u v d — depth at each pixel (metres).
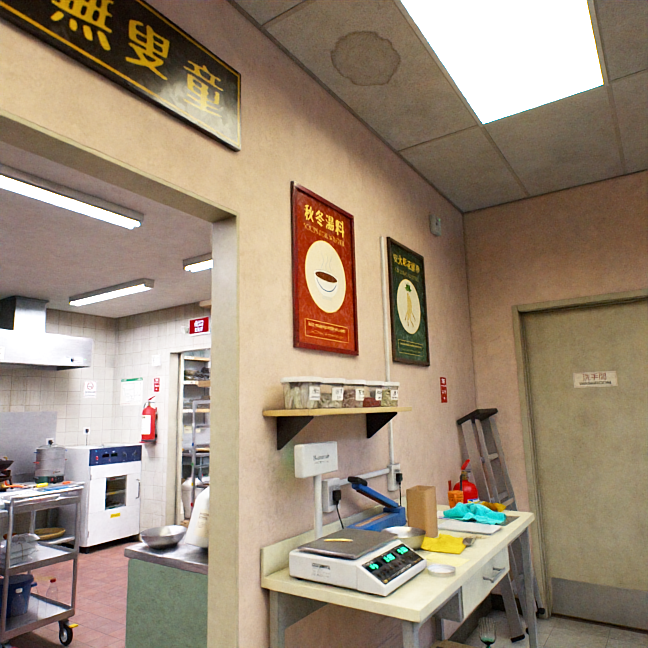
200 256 3.929
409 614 1.373
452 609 1.695
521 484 3.513
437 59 2.189
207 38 1.750
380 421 2.323
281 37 2.057
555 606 3.381
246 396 1.711
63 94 1.278
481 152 3.036
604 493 3.306
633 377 3.296
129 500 5.589
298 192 2.099
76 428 5.820
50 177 2.582
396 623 2.389
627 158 3.158
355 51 2.149
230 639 1.558
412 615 1.368
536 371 3.630
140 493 5.727
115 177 1.463
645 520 3.166
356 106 2.541
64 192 2.677
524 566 2.480
